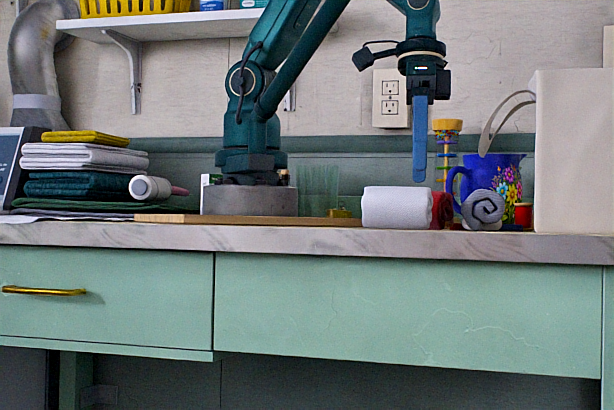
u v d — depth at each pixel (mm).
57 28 1870
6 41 2104
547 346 1087
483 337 1112
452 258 1093
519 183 1444
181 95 1949
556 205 1098
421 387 1758
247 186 1339
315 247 1151
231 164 1346
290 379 1847
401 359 1145
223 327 1228
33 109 1954
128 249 1278
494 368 1107
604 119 1084
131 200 1863
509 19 1724
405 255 1112
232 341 1223
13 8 2100
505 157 1431
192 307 1242
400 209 1149
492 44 1733
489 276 1112
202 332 1235
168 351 1254
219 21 1762
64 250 1312
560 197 1097
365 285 1164
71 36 2040
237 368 1887
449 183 1427
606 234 1082
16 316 1336
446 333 1127
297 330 1192
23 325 1331
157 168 1963
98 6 1892
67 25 1862
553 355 1084
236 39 1910
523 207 1366
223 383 1896
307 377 1835
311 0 1377
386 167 1794
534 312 1093
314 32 1148
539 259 1059
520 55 1715
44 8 1982
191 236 1209
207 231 1201
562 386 1671
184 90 1947
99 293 1291
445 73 1230
